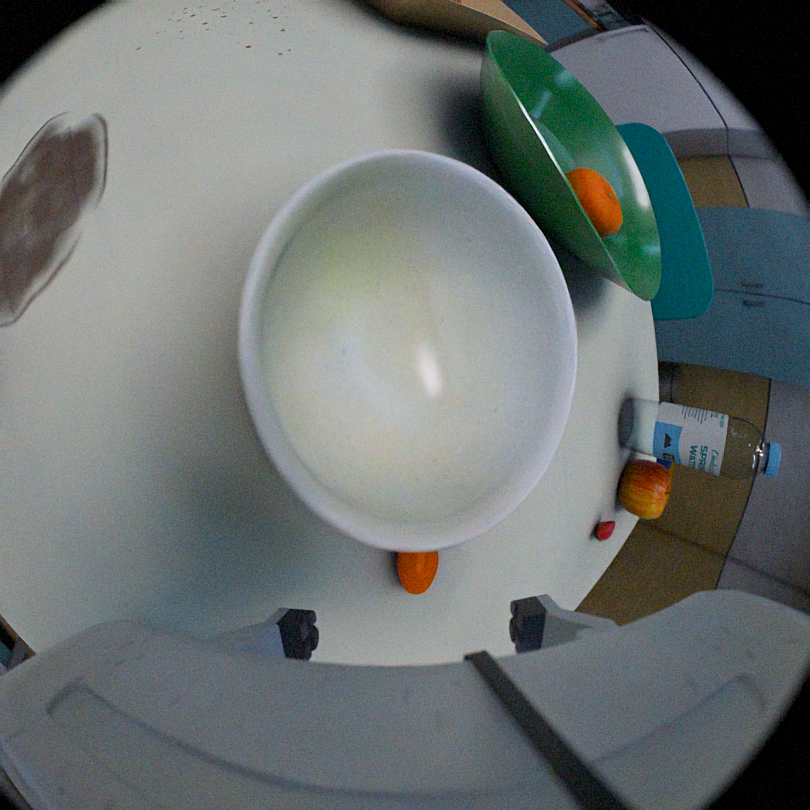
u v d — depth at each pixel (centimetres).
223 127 9.2
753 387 80.5
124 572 11.7
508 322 12.4
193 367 11.8
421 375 14.5
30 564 9.1
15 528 8.6
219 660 6.2
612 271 12.8
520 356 12.5
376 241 10.8
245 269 11.8
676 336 101.1
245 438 13.3
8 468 8.3
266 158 10.6
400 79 11.5
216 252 11.1
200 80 7.4
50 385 9.0
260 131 10.0
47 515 9.6
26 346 8.0
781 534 62.4
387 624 19.1
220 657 6.3
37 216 6.3
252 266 5.5
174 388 11.6
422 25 9.4
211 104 8.4
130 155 7.8
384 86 11.4
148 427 11.4
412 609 19.7
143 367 10.9
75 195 7.1
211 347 11.9
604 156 15.6
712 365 86.0
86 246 8.3
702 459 18.7
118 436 10.9
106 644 5.7
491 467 12.0
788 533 54.9
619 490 31.4
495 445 12.7
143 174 8.5
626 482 30.2
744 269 45.5
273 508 14.4
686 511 158.2
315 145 11.3
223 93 8.4
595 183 13.5
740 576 96.2
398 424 14.1
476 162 15.0
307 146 11.2
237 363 12.5
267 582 15.0
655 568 164.9
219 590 14.0
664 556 167.0
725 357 76.6
